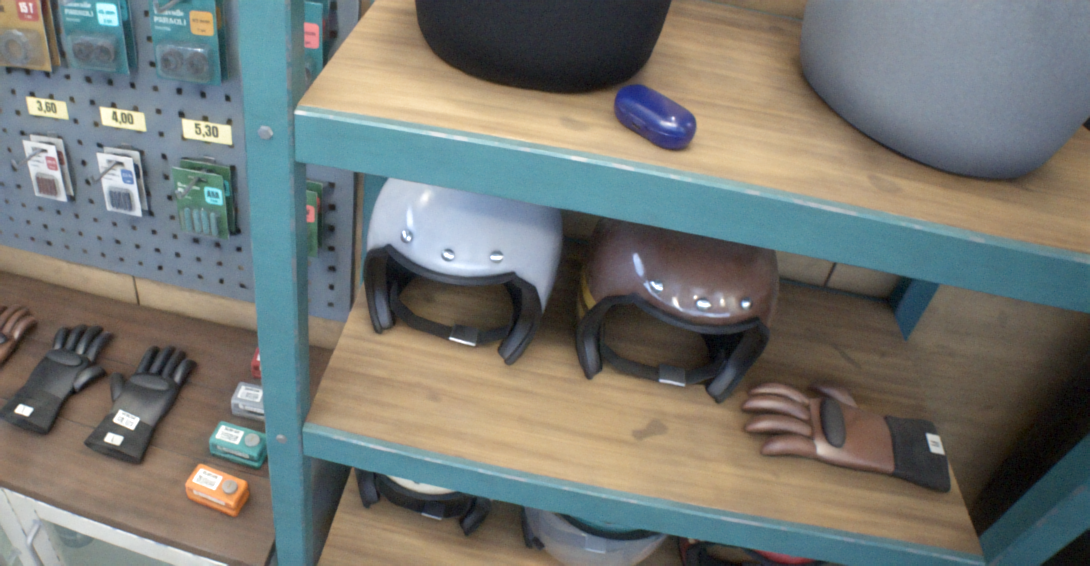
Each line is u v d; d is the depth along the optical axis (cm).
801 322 90.8
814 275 96.9
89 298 140.2
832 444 71.8
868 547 65.7
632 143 53.5
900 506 68.4
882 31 50.8
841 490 70.4
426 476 76.9
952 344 95.8
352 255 117.3
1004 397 97.9
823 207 48.0
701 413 79.4
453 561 103.9
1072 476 55.2
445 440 77.0
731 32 72.6
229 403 121.4
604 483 72.5
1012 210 48.3
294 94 55.9
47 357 123.9
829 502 69.4
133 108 113.8
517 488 74.2
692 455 74.9
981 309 91.3
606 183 52.2
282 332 69.9
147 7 101.0
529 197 54.7
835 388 77.7
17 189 129.3
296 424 77.5
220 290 129.1
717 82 62.6
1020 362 93.8
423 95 58.3
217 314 135.2
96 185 123.2
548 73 57.0
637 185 51.5
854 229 48.1
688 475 72.9
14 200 131.2
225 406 120.9
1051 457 88.3
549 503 74.2
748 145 54.0
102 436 112.1
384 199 80.9
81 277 140.4
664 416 79.2
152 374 122.6
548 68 56.6
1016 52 44.0
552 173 53.0
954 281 47.7
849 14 53.9
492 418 79.3
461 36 58.2
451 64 63.0
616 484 72.4
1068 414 86.7
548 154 52.3
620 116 55.1
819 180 50.5
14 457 111.0
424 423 78.7
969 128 48.2
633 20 54.6
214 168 111.6
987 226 46.5
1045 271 45.0
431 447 76.2
